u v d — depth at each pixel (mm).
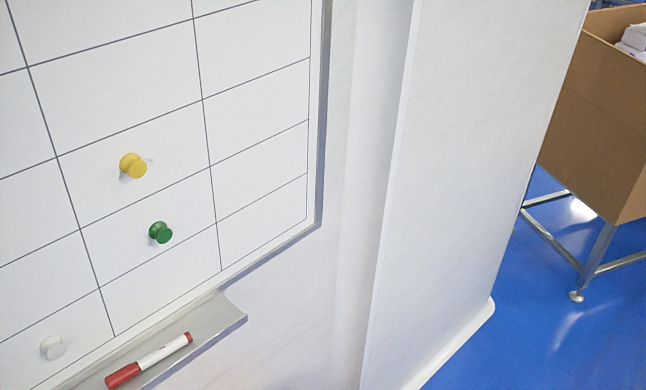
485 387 1972
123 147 673
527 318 2220
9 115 557
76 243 690
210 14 672
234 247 925
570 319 2226
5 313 664
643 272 2447
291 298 1171
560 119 2095
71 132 614
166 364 837
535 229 2431
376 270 1293
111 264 748
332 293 1299
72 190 650
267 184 909
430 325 1813
